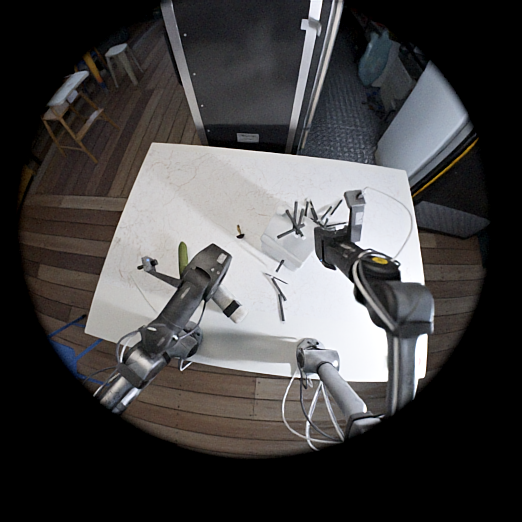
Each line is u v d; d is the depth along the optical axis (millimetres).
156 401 1213
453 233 1578
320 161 989
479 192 1062
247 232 851
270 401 1227
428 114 1152
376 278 307
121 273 786
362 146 2028
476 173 948
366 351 677
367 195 916
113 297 750
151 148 1028
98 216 1740
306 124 1661
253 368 664
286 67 710
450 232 1577
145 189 933
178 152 1014
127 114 2241
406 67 2006
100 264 1576
